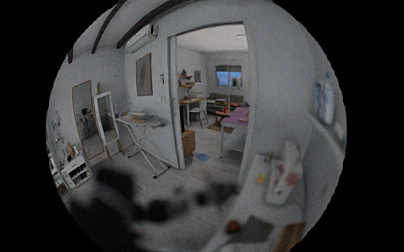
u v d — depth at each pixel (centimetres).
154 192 145.7
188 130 213.2
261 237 28.7
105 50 134.6
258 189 61.6
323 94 25.9
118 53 169.3
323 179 24.0
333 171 14.7
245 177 124.5
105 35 84.3
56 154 66.4
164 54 124.5
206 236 84.1
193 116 419.6
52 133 54.8
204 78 482.5
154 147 215.9
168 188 154.9
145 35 107.2
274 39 53.5
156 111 173.3
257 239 28.5
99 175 15.4
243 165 119.9
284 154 54.5
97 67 138.7
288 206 40.2
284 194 41.3
